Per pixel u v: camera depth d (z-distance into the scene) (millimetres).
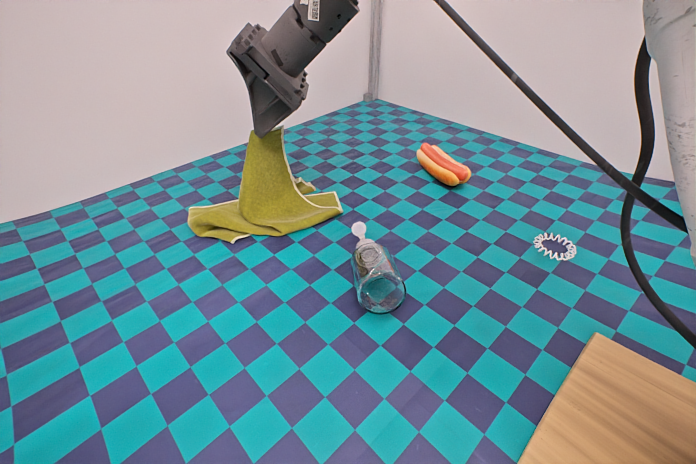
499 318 403
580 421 308
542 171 654
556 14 620
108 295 442
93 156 592
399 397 335
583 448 294
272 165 545
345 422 319
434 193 605
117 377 358
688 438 310
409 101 907
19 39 498
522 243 501
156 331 399
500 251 489
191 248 507
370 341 382
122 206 593
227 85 693
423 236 517
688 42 177
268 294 436
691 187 193
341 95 908
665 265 465
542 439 296
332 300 427
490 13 686
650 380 338
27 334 404
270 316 411
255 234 524
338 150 741
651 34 182
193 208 572
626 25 577
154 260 489
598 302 419
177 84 630
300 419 322
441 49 787
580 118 653
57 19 507
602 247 492
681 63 181
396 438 308
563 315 405
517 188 611
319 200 594
